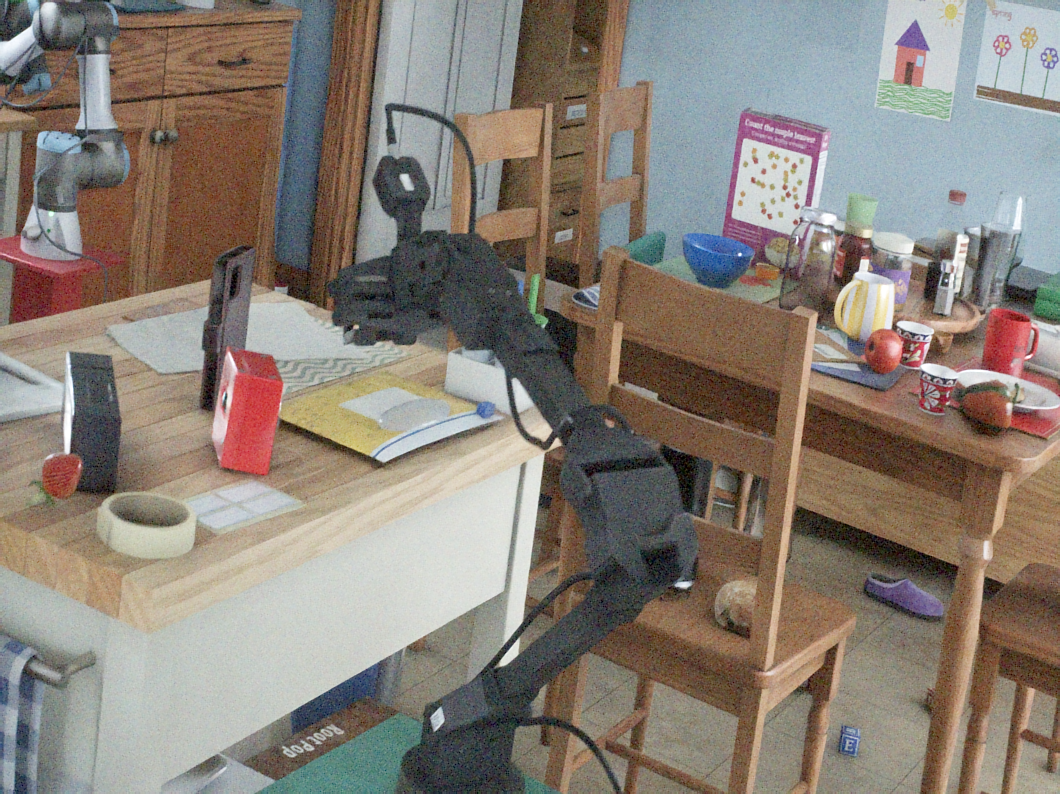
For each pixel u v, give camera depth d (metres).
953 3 5.469
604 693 4.372
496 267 1.918
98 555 2.004
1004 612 3.791
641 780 4.042
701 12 5.821
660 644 3.410
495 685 1.881
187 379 2.530
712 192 5.874
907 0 5.528
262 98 5.679
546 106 4.442
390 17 6.475
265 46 5.640
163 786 2.582
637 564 1.708
